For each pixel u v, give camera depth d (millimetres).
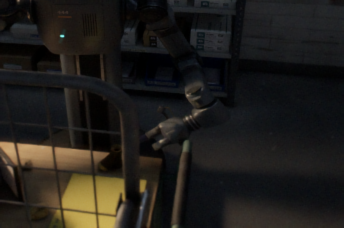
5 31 2950
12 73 579
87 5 1510
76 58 1862
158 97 2914
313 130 2608
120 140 2122
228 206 2125
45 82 569
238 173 2308
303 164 2365
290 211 2102
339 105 2824
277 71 3170
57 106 2843
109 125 2060
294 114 2742
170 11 1602
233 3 2468
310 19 2917
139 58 3000
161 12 1529
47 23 1562
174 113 2758
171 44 1677
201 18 2769
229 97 2778
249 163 2371
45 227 1233
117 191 1319
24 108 2831
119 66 1907
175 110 2786
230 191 2204
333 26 2916
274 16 2949
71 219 1237
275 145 2494
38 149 1505
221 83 2880
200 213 2091
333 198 2171
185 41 1685
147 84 2865
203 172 2315
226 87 2843
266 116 2725
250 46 3101
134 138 596
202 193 2193
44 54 3050
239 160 2390
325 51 3022
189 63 1667
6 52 2997
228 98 2784
